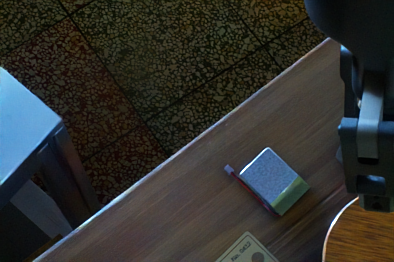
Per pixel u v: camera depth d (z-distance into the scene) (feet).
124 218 2.223
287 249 2.185
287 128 2.309
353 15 1.144
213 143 2.296
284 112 2.327
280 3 5.801
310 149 2.286
